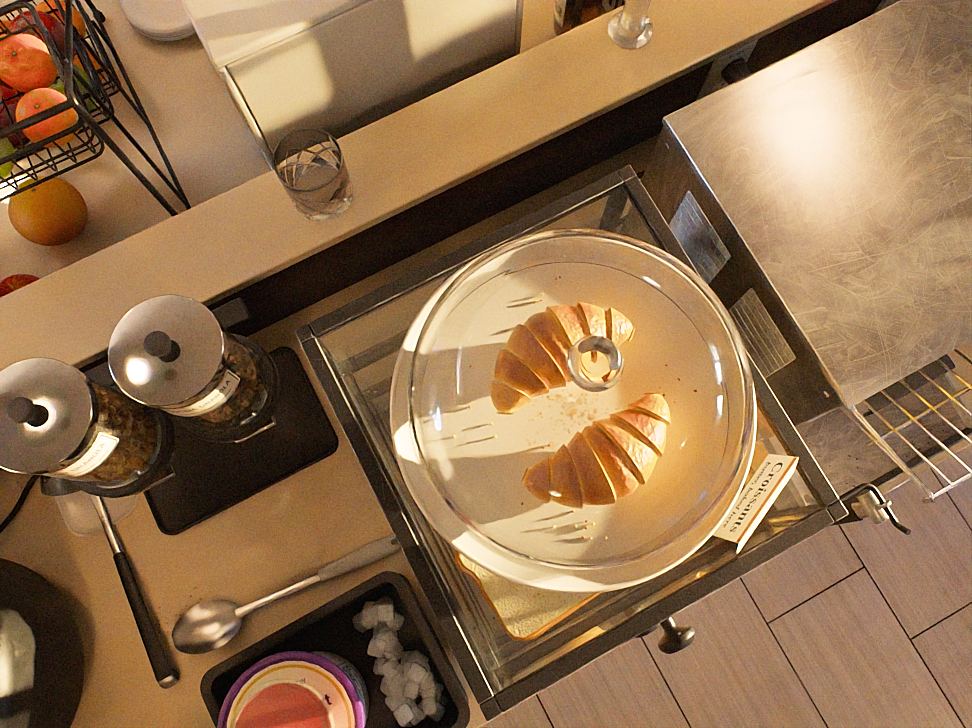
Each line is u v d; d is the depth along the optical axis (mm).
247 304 1096
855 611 2018
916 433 1125
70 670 1002
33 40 881
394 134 1033
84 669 1086
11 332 969
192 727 1069
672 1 1081
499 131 1034
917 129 876
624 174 748
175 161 1263
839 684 1977
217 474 1142
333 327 713
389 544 1114
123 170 1259
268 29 887
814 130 876
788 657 1992
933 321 825
